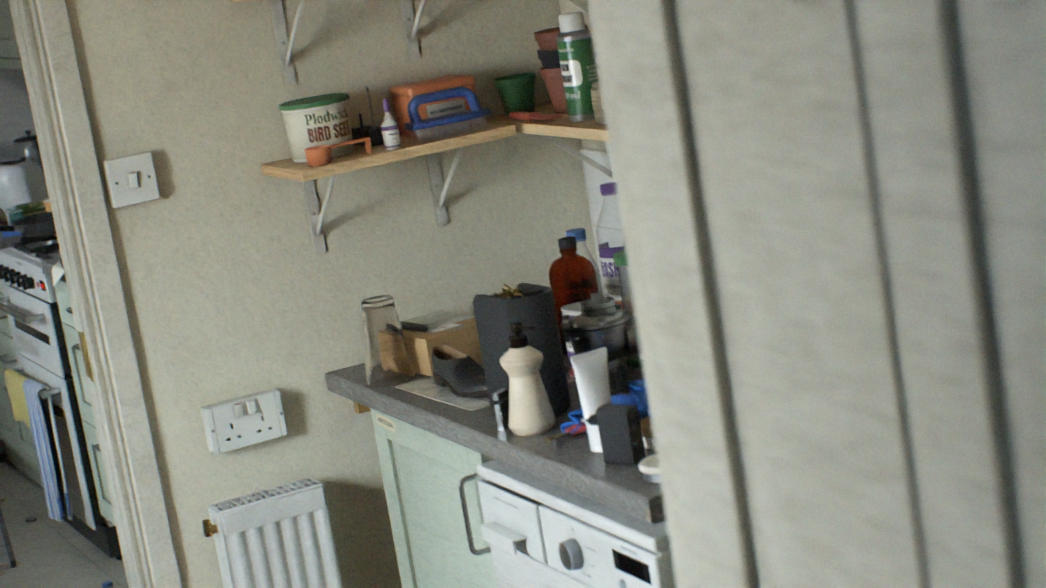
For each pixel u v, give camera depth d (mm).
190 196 4004
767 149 1652
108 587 6158
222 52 4002
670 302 1859
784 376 1707
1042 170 1336
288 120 3971
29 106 7745
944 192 1433
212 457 4073
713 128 1726
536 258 4319
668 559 3073
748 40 1642
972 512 1488
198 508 4072
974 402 1455
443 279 4237
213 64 3997
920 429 1527
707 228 1788
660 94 1788
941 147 1424
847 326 1599
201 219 4017
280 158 4070
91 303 3955
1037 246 1358
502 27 4236
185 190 3999
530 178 4295
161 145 3971
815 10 1542
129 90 3935
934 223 1452
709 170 1762
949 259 1445
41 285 6260
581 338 3617
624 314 3626
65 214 3936
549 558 3396
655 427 2011
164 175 3979
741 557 1840
